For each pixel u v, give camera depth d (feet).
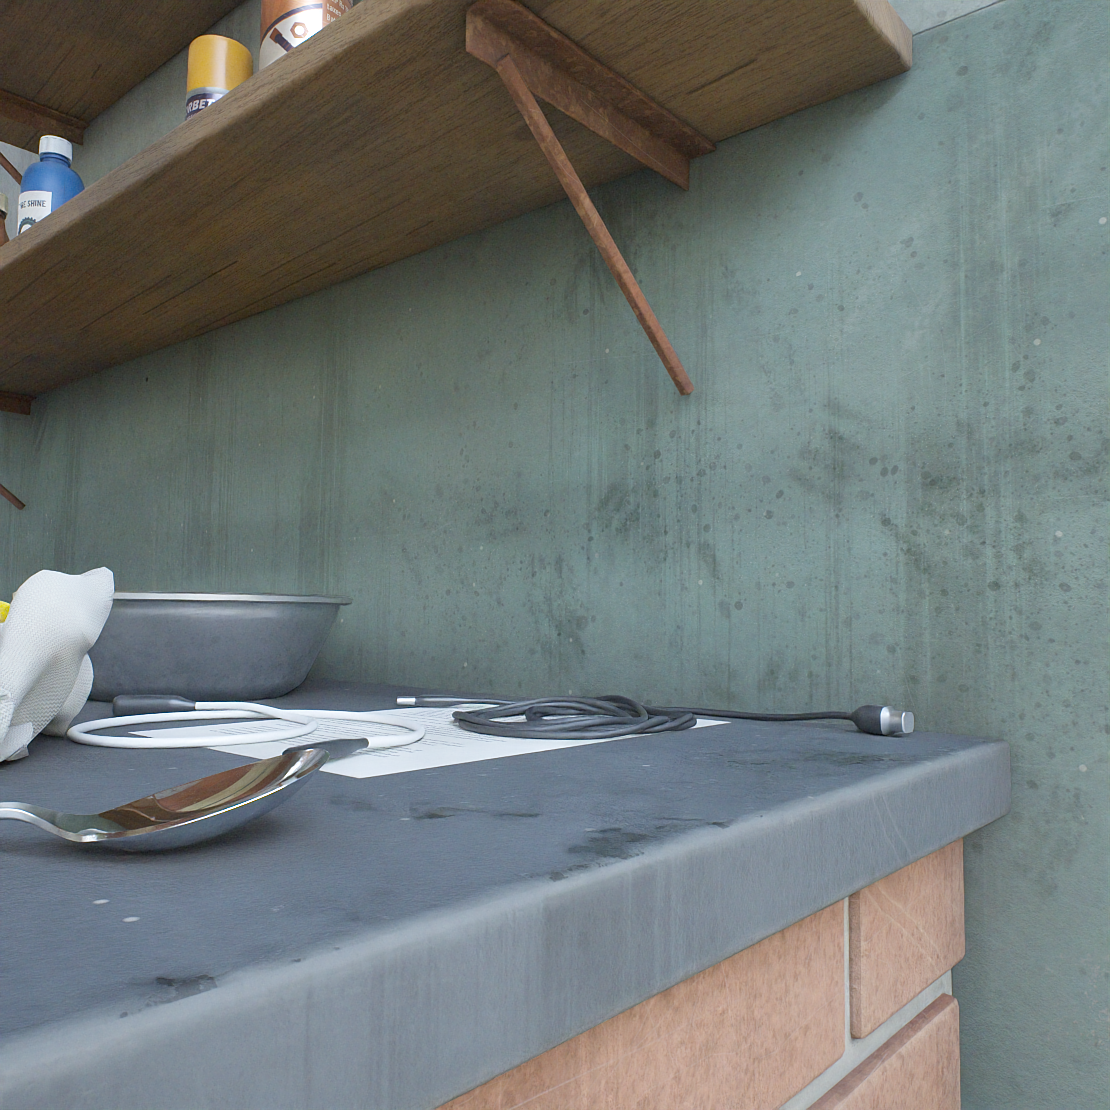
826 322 1.685
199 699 1.833
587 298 2.060
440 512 2.334
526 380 2.167
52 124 3.822
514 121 1.770
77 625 1.080
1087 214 1.417
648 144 1.777
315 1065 0.486
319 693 2.099
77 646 1.094
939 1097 1.326
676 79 1.626
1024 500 1.451
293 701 1.901
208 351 3.144
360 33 1.526
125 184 2.077
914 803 1.121
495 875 0.643
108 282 2.660
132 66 3.472
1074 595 1.397
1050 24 1.467
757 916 0.832
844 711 1.619
